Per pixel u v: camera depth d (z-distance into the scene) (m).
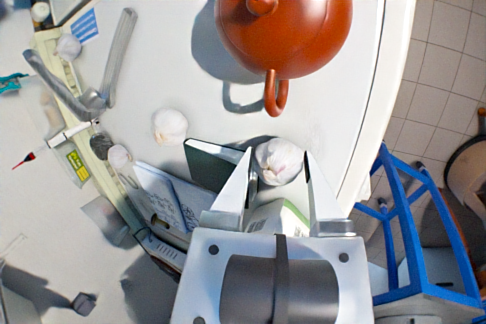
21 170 0.266
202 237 0.101
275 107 0.117
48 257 0.326
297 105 0.163
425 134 0.766
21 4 0.170
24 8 0.181
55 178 0.355
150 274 0.763
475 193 0.570
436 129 0.723
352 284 0.077
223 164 0.203
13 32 0.181
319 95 0.149
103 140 0.330
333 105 0.149
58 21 0.217
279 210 0.215
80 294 0.403
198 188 0.288
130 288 0.638
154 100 0.230
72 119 0.316
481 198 0.566
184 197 0.322
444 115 0.668
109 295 0.529
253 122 0.191
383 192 1.064
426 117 0.723
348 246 0.092
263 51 0.092
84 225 0.448
